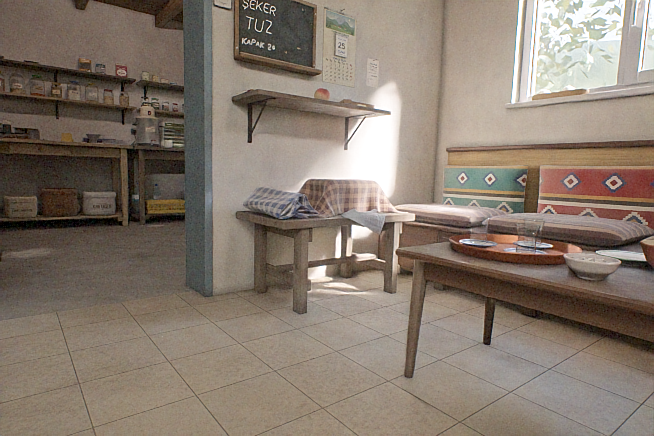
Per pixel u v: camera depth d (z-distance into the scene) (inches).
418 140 112.39
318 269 95.61
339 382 47.99
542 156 93.52
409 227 92.35
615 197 77.49
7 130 160.94
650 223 74.02
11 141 145.11
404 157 109.65
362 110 84.93
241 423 39.65
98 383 46.25
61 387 45.20
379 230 78.72
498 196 96.09
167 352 54.58
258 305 74.84
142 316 67.61
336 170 95.84
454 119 112.35
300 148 89.07
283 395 44.85
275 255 87.98
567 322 70.48
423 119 112.76
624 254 45.67
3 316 65.86
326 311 72.62
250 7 78.34
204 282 78.62
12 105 164.15
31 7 164.62
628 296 30.90
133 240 138.67
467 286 43.18
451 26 111.80
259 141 82.85
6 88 162.47
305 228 69.38
